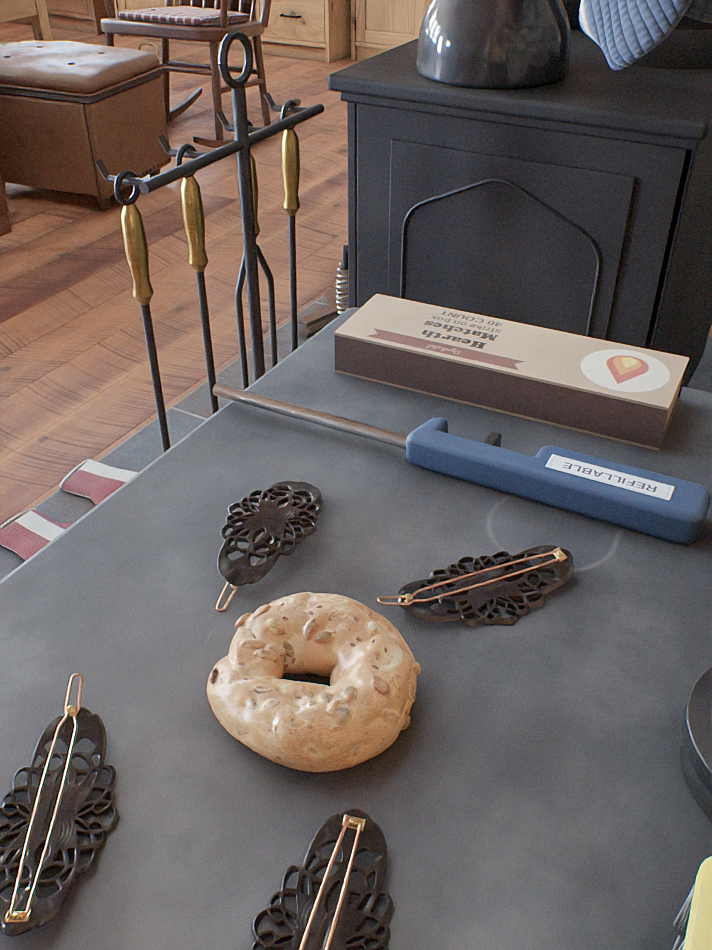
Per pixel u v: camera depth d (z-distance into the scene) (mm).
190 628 454
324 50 4642
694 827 365
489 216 1212
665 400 565
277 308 2377
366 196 1293
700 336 1658
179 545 505
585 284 1195
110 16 3320
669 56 1207
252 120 3804
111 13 3315
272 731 373
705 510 497
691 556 496
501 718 408
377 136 1237
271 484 550
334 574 485
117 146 2886
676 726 405
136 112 2939
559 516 524
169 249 2697
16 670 433
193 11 3276
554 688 422
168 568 490
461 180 1205
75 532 515
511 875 349
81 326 2298
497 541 507
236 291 1172
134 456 1826
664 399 566
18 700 418
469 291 1285
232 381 2064
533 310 1251
